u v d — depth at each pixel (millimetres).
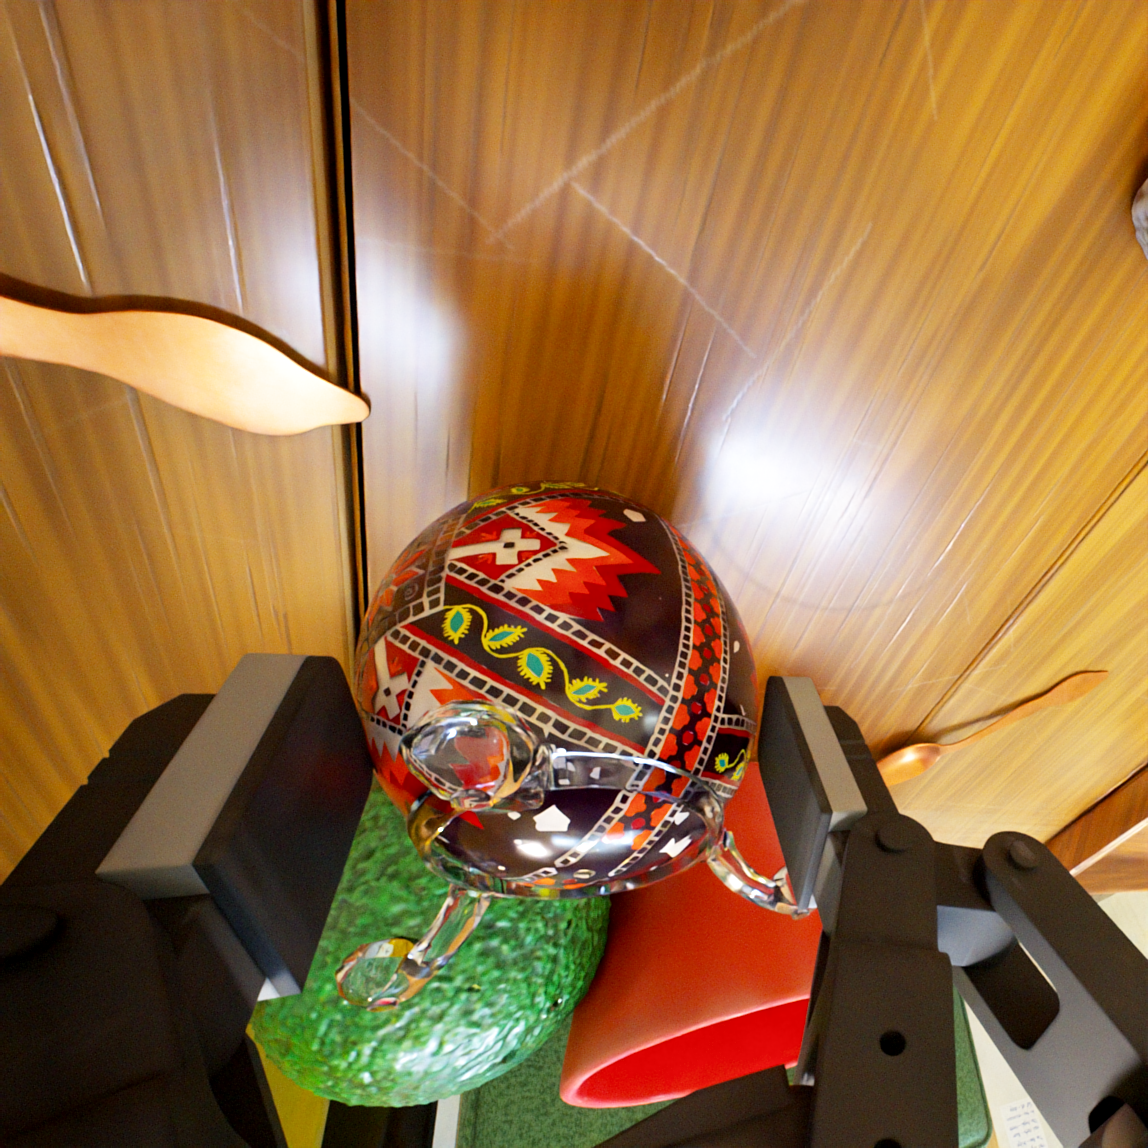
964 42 93
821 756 90
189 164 79
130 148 77
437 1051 134
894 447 143
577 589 87
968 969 91
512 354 106
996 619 204
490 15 78
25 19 68
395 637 81
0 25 68
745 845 193
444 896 130
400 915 127
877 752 246
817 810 82
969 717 247
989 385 138
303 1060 127
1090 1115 75
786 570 161
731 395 122
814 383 126
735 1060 235
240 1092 54
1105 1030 70
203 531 112
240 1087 55
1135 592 216
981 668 223
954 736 255
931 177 105
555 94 84
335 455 110
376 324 97
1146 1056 67
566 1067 166
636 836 92
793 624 177
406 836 129
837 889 81
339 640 137
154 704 135
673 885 181
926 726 242
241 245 86
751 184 98
